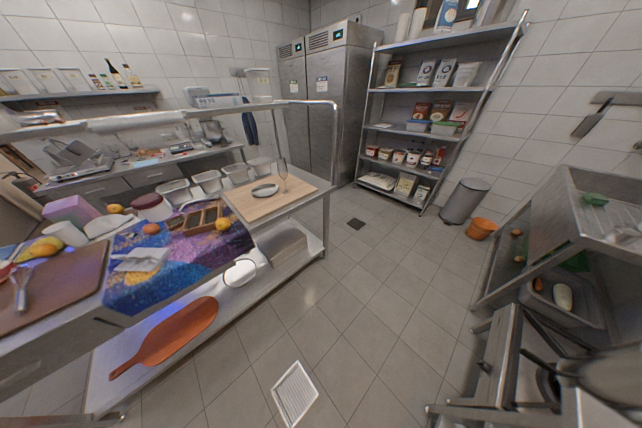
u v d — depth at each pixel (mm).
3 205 1983
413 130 1837
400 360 1017
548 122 1327
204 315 1082
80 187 1346
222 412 869
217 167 2600
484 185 1669
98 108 1591
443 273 1483
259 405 887
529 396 639
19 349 420
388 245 1775
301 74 2193
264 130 2819
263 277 1305
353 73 1838
